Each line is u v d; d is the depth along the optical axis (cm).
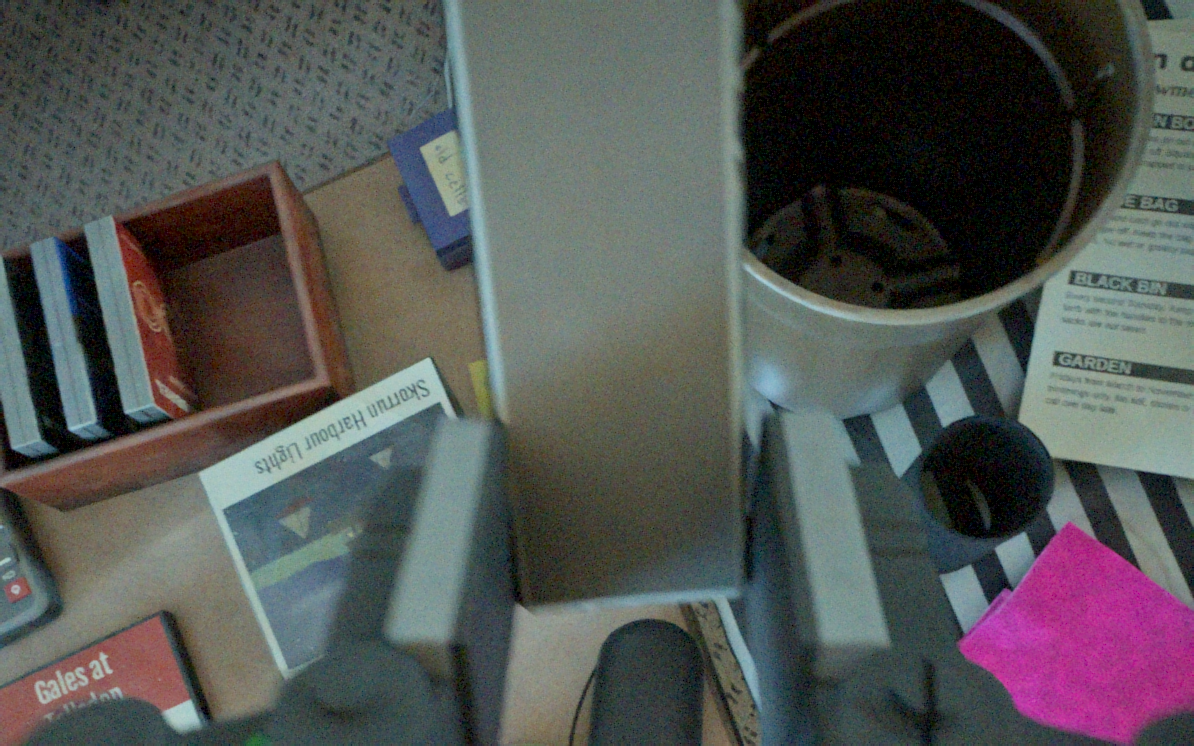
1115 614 49.2
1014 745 7.0
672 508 10.7
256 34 141.4
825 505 9.1
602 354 10.1
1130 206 49.4
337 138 139.1
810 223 52.1
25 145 145.7
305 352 61.6
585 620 59.2
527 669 59.6
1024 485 45.8
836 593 8.3
